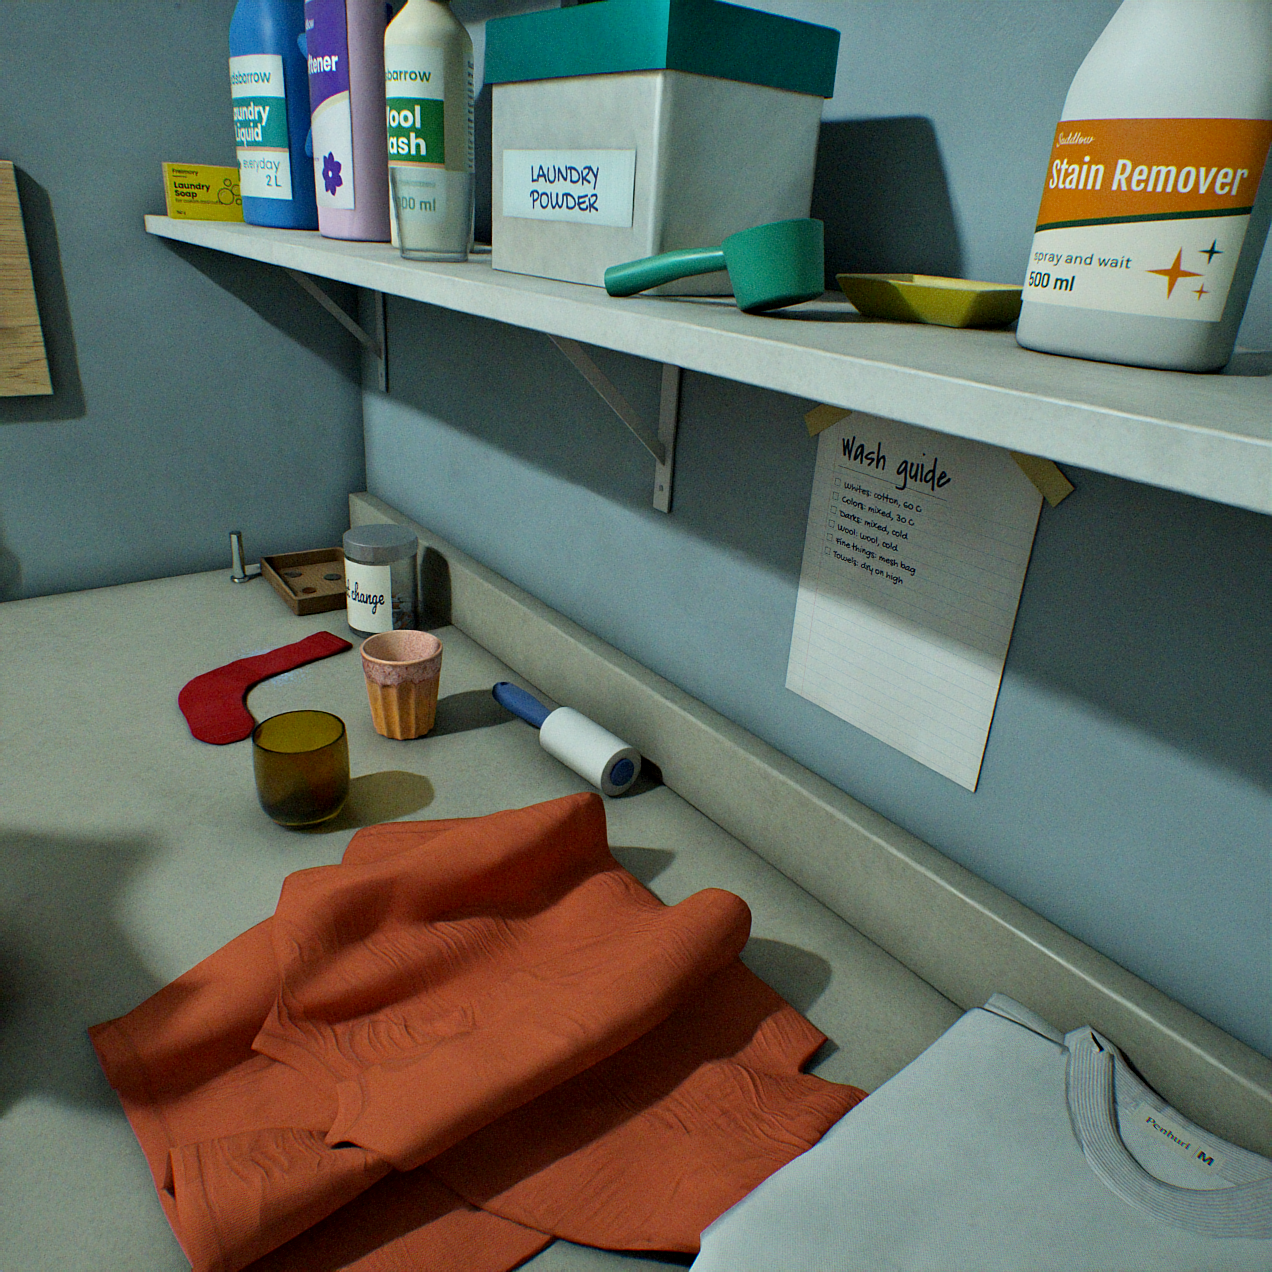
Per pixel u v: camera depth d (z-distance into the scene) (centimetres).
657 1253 52.6
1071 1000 62.7
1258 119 34.9
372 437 144.9
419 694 98.1
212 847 82.2
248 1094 59.4
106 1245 51.2
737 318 47.7
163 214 121.6
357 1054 62.2
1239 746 54.4
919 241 64.5
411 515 139.1
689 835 88.0
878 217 66.7
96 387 123.8
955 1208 48.8
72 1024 64.3
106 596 129.2
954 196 61.9
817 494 75.8
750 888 81.6
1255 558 51.9
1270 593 51.7
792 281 47.6
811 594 78.4
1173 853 58.7
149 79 115.8
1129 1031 59.8
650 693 94.1
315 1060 61.7
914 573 69.8
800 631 80.3
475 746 99.9
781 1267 44.4
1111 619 59.0
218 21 117.9
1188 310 37.6
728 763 86.4
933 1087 54.9
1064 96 55.2
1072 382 34.3
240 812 87.0
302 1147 52.9
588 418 99.1
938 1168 50.5
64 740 96.1
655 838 87.3
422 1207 53.6
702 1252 45.0
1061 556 60.8
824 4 66.9
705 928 64.6
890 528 70.8
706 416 84.7
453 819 86.7
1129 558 57.4
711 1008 67.1
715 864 84.3
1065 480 59.3
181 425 131.4
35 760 92.6
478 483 120.9
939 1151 51.3
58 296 118.0
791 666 81.9
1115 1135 54.0
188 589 133.2
